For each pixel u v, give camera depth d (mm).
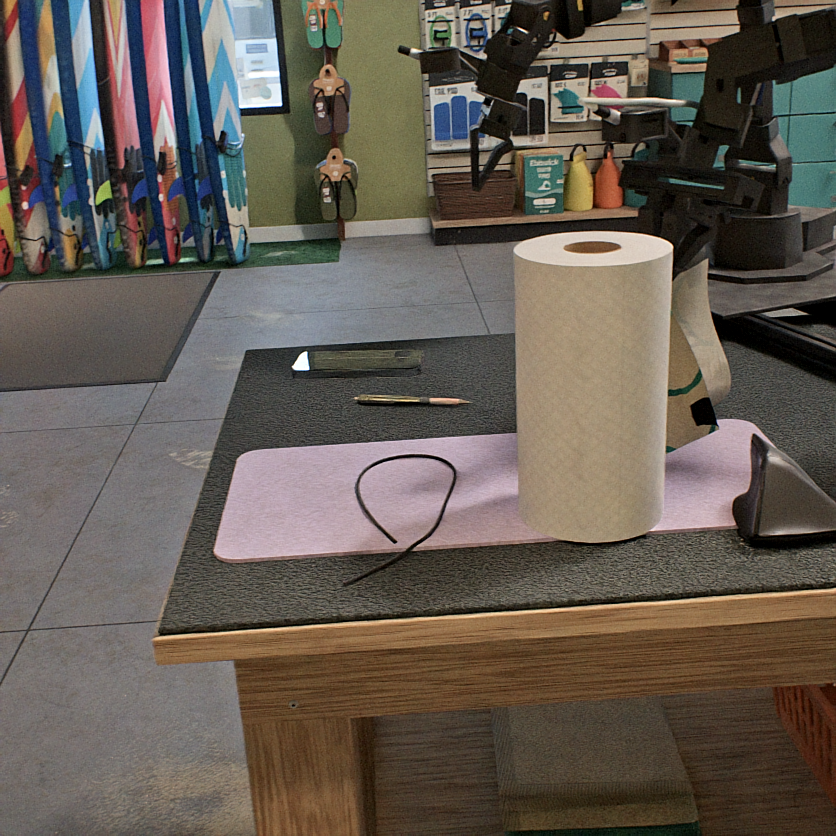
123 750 1941
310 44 5345
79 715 2045
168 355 4132
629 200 5775
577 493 875
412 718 1565
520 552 887
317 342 4211
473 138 1306
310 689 873
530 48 1268
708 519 917
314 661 864
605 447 857
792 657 886
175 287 5137
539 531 909
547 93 5714
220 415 3510
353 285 5025
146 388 3797
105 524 2803
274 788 906
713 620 823
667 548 881
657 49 5762
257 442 1138
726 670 888
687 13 5705
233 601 836
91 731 1997
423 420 1173
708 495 960
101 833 1748
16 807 1815
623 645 874
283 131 5830
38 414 3603
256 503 990
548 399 858
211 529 953
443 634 814
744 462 1022
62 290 5191
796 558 856
